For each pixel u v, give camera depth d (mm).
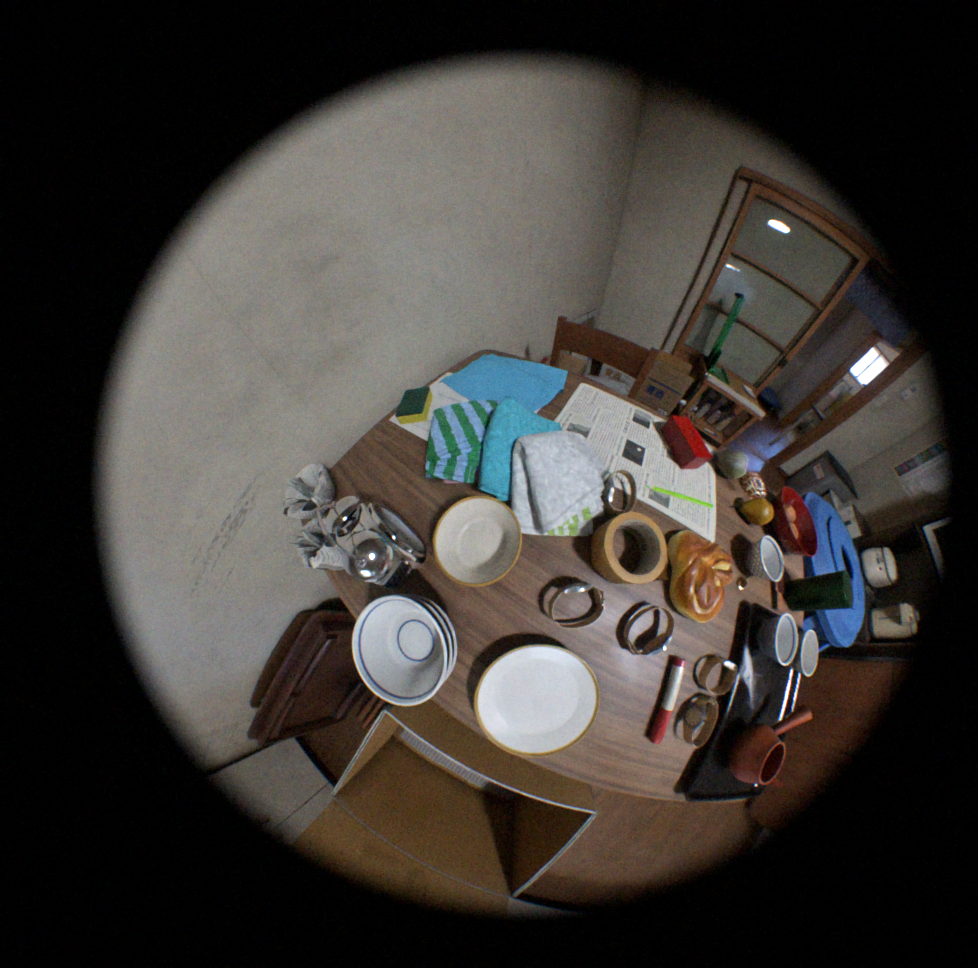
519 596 247
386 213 147
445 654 142
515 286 542
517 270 496
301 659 296
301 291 141
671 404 1362
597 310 1371
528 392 450
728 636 192
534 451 268
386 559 153
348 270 180
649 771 103
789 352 618
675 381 1201
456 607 237
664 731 127
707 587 199
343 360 279
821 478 741
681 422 349
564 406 427
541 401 433
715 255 561
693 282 801
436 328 425
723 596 189
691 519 295
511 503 289
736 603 217
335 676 426
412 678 148
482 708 160
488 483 282
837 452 634
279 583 295
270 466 229
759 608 190
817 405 1313
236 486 172
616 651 207
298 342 186
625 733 144
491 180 200
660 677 181
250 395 153
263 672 217
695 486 329
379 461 354
